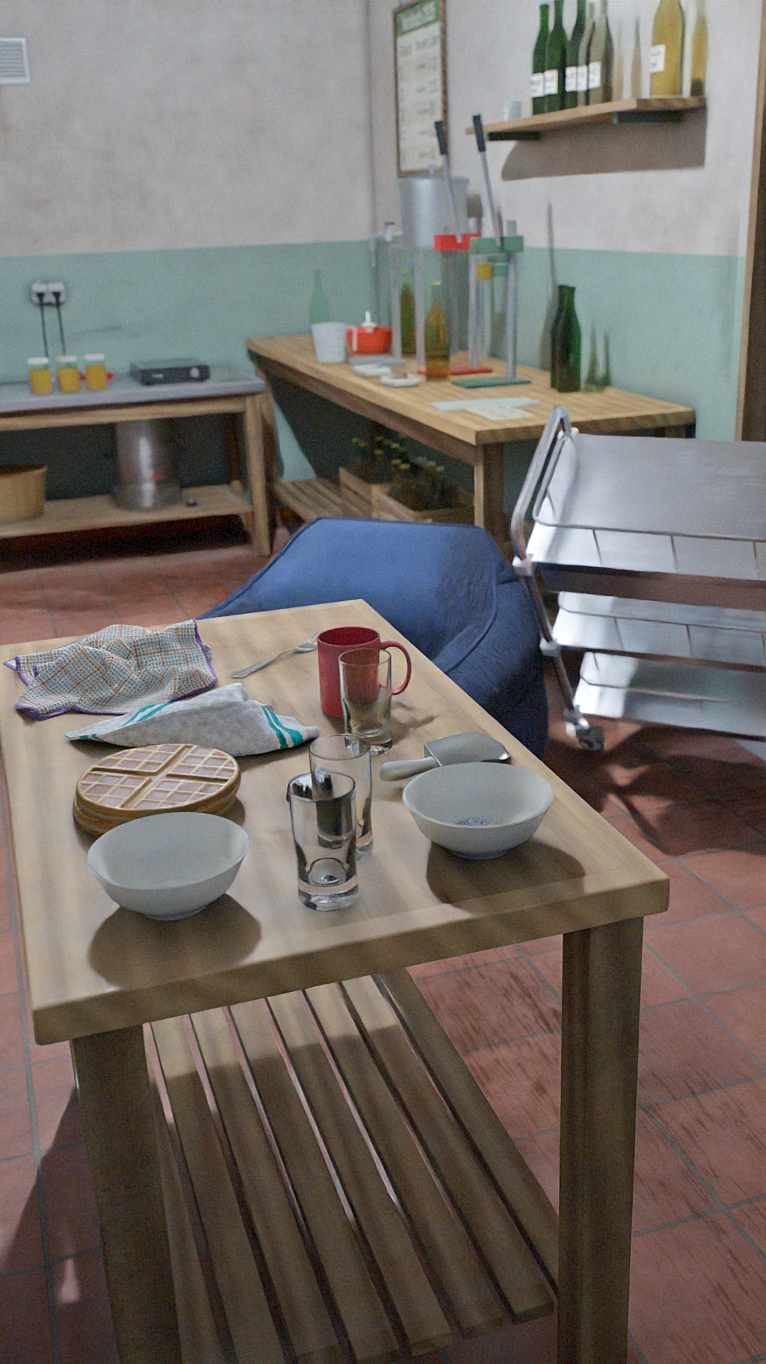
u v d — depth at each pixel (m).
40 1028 1.062
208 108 5.395
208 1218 1.614
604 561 2.772
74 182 5.330
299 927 1.156
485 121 4.463
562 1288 1.450
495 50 4.306
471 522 4.282
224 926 1.163
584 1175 1.340
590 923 1.205
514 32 4.151
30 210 5.313
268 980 1.116
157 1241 1.196
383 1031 1.962
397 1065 1.884
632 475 2.886
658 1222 1.872
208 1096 2.173
